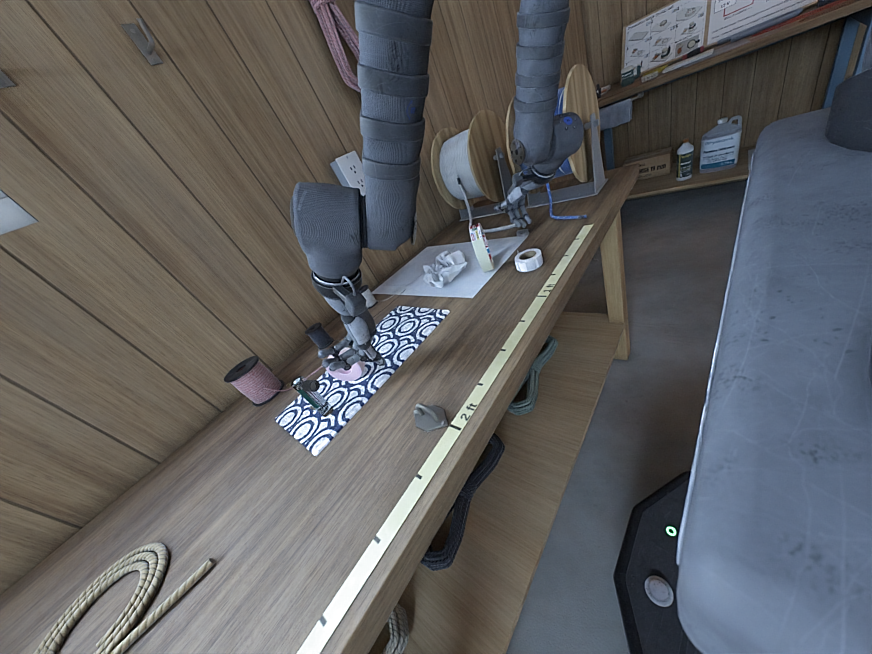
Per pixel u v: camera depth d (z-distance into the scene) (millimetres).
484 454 1007
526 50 455
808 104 1794
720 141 1808
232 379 608
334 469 429
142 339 605
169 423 648
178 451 637
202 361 681
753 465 94
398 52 232
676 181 2016
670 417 1084
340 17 791
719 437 107
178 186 624
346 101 875
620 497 954
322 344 753
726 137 1782
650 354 1323
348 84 836
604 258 1087
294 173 788
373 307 844
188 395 668
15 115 475
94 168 539
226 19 656
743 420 106
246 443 563
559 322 1384
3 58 463
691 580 87
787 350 117
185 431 670
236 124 687
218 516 444
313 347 788
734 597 77
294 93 770
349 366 507
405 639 696
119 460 597
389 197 313
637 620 573
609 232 1016
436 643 683
